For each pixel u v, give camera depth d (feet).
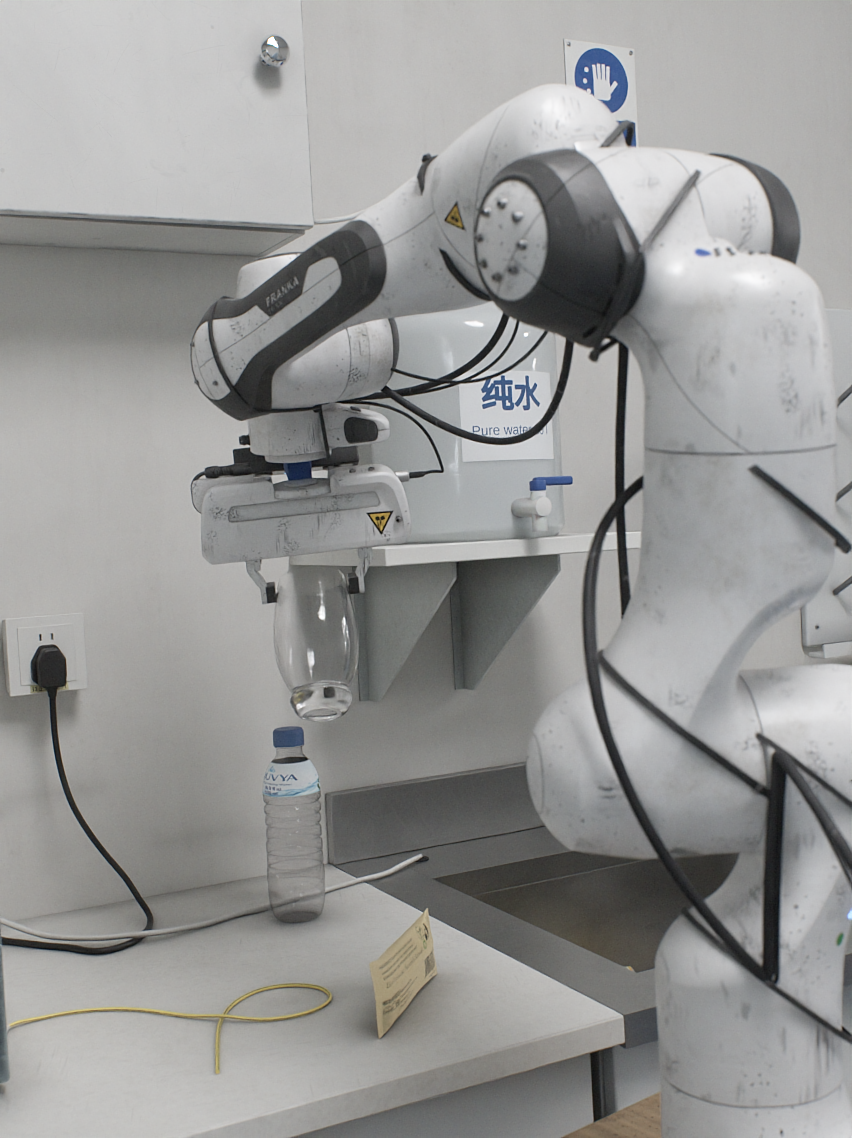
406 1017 3.724
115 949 4.435
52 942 4.587
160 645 5.128
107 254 5.016
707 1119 2.540
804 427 2.363
